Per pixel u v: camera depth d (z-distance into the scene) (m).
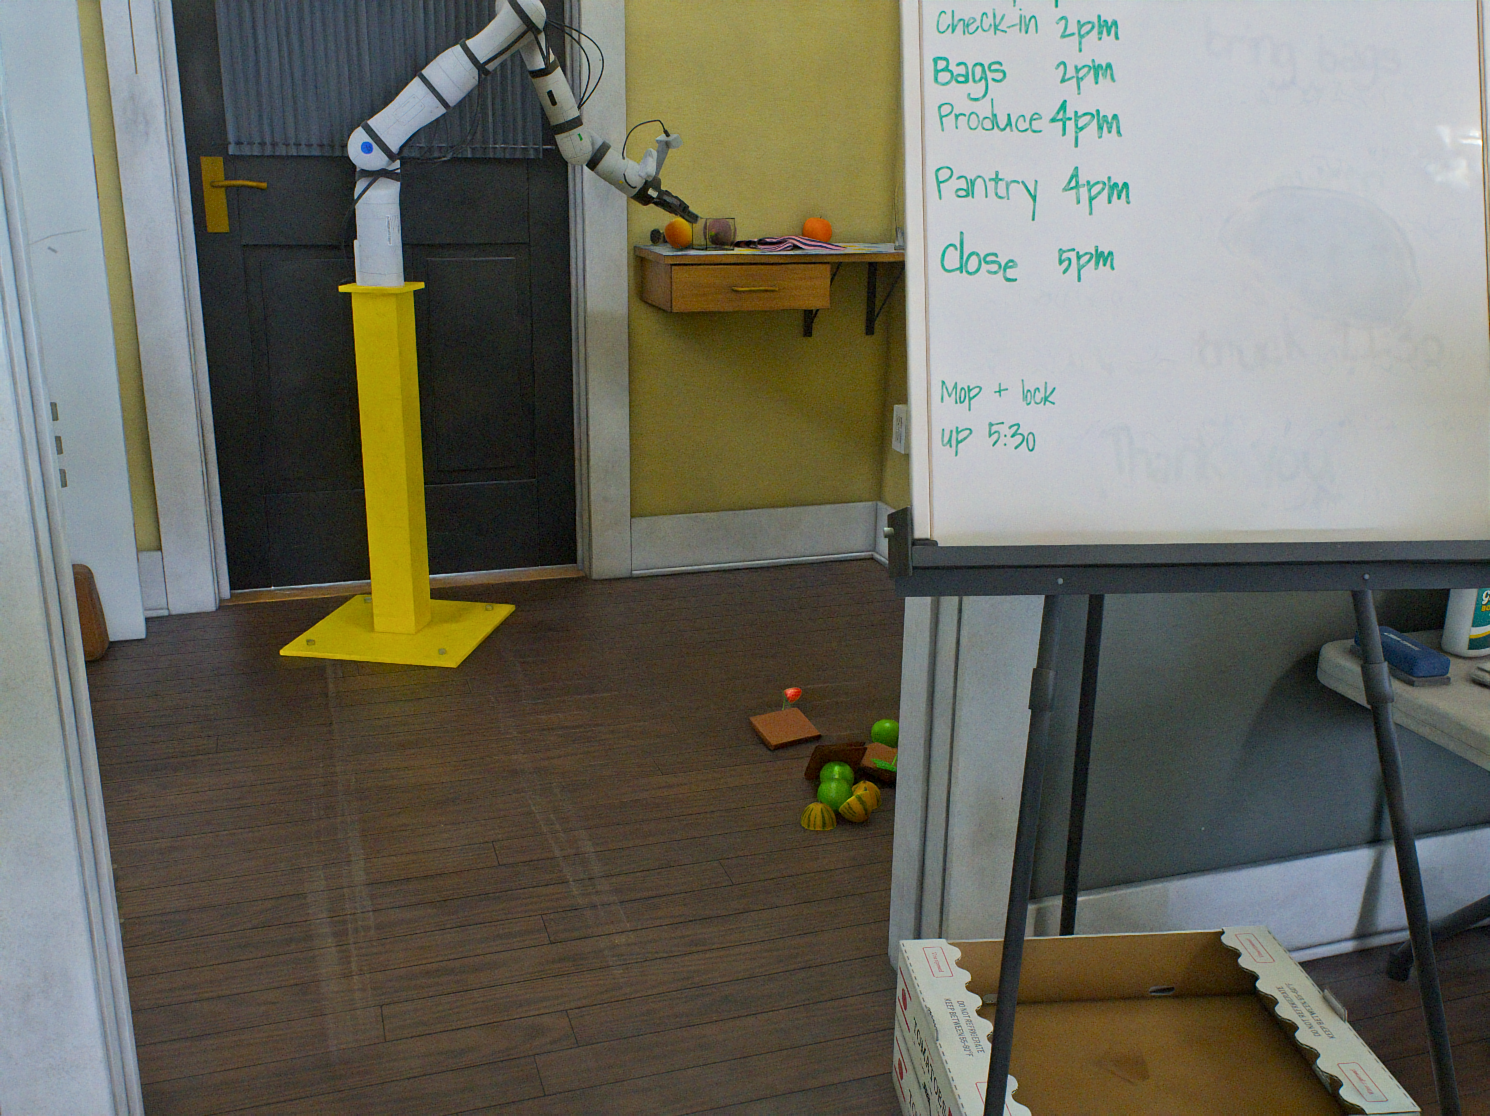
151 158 3.087
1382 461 1.361
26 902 1.416
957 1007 1.554
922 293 1.323
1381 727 1.368
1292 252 1.362
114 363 3.069
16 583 1.328
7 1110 1.471
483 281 3.508
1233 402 1.350
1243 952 1.669
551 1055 1.774
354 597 3.486
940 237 1.330
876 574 3.779
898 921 1.940
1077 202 1.344
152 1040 1.792
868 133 3.604
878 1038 1.818
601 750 2.663
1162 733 1.841
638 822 2.384
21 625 1.340
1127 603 1.765
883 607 3.511
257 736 2.702
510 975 1.942
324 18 3.215
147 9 3.005
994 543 1.322
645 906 2.122
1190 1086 1.573
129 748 2.641
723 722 2.800
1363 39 1.378
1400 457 1.363
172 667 3.045
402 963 1.967
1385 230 1.371
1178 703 1.836
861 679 3.036
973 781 1.743
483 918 2.083
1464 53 1.387
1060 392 1.334
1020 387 1.331
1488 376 1.375
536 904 2.123
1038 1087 1.568
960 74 1.338
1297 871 1.964
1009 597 1.683
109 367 3.068
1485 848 2.071
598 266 3.462
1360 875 2.005
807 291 3.359
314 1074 1.732
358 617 3.341
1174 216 1.352
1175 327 1.348
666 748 2.676
